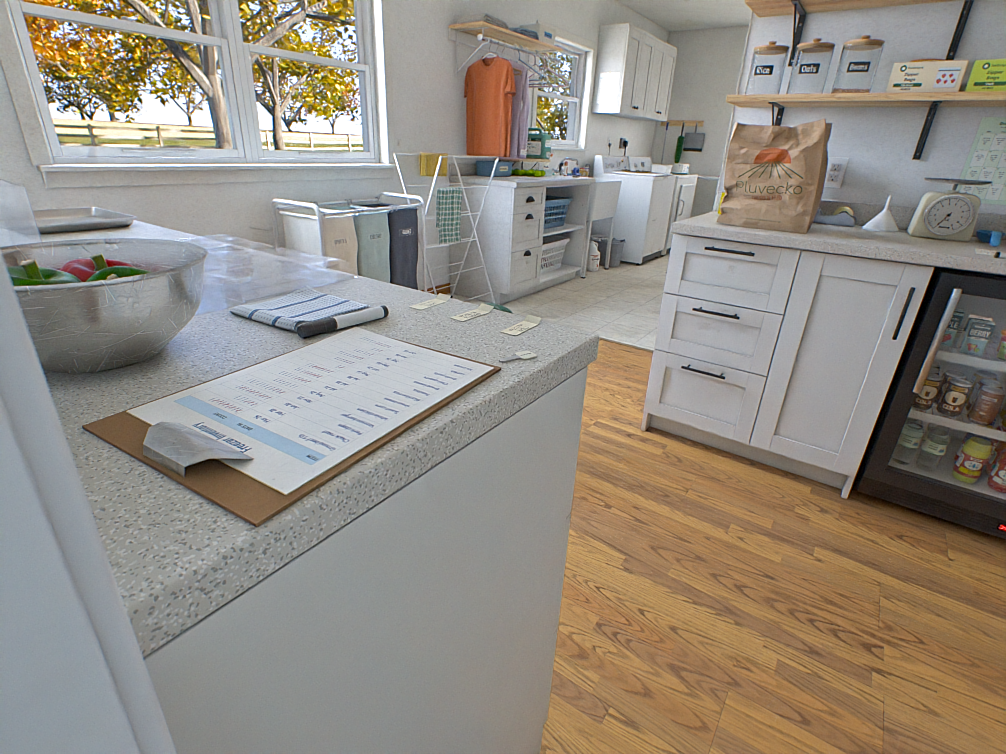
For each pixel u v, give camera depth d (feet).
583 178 14.428
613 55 16.804
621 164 19.319
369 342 2.101
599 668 4.081
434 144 12.204
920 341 5.349
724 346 6.494
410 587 1.622
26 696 0.484
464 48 12.183
